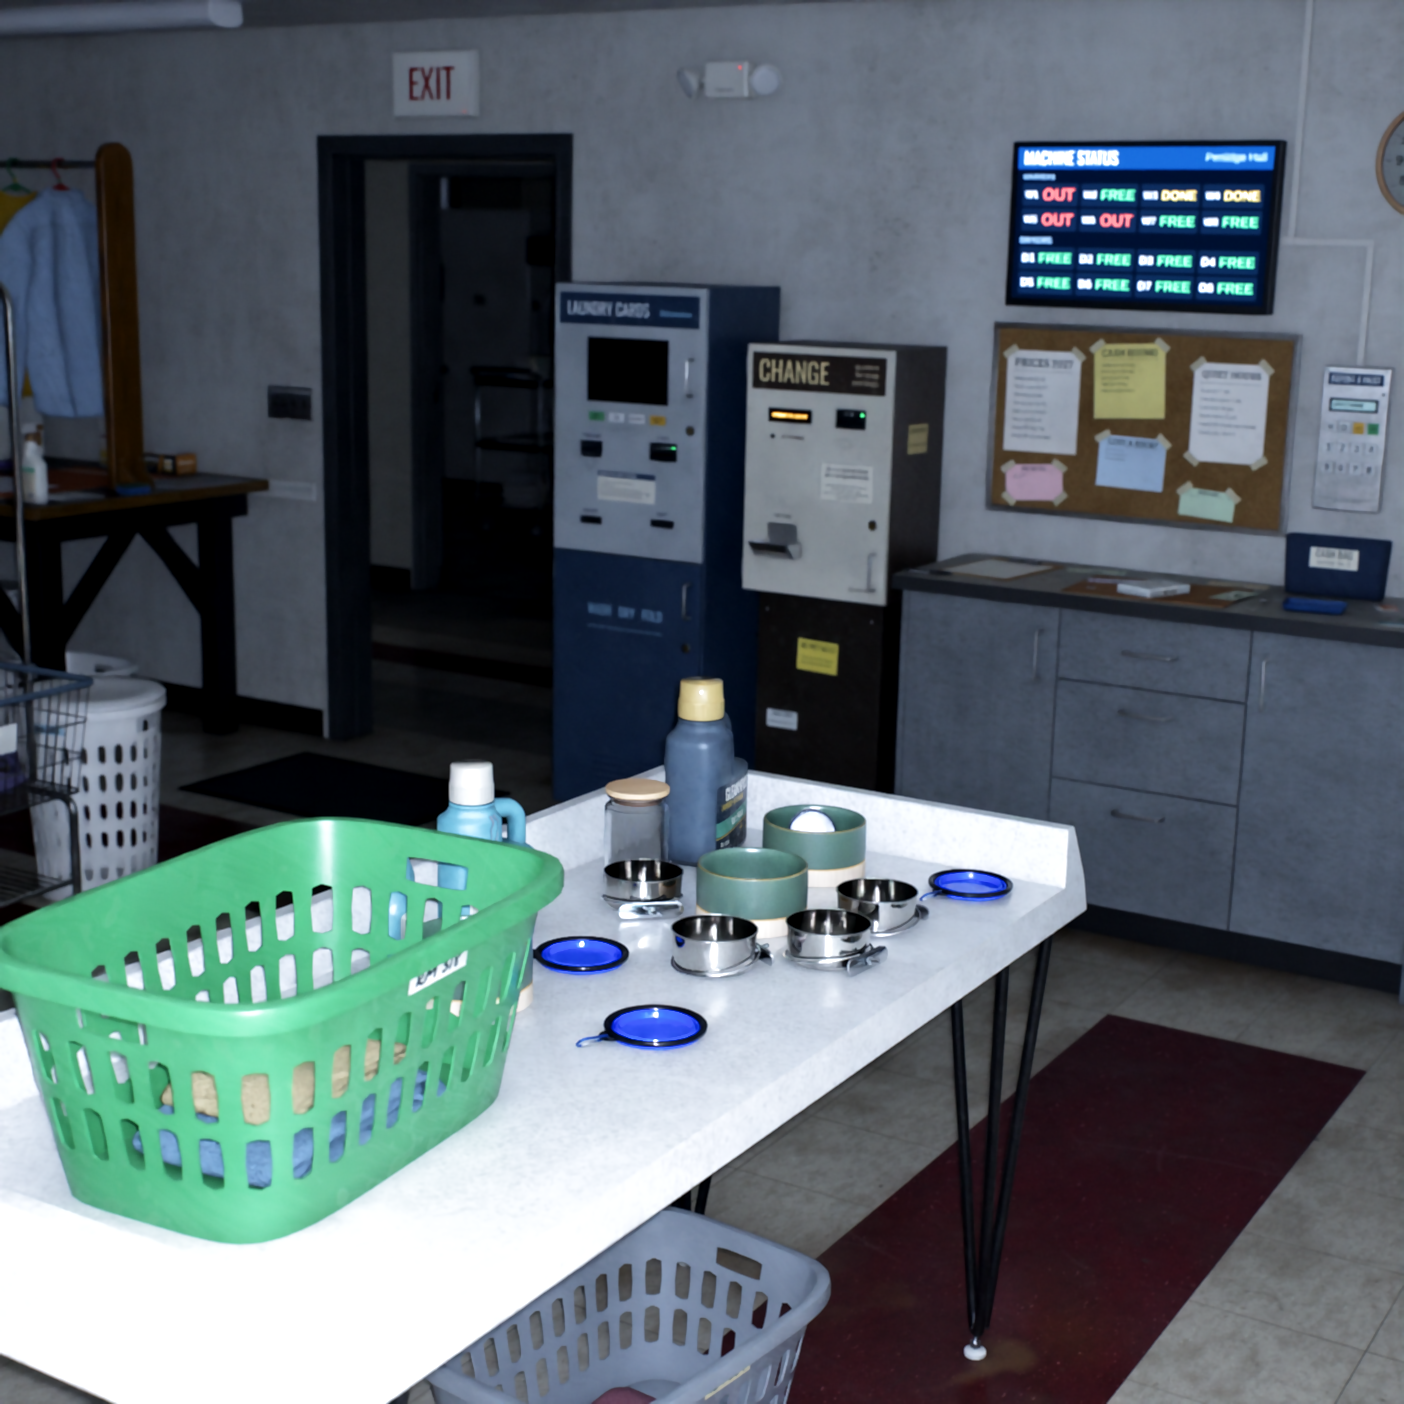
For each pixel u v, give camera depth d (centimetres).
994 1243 334.0
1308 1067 460.4
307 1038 194.3
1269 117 528.1
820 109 594.1
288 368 718.6
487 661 877.6
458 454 1491.4
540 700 806.4
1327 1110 437.6
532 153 647.7
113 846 551.5
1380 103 513.3
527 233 1425.5
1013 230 563.2
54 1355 186.9
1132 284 548.3
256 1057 191.6
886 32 579.2
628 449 595.8
